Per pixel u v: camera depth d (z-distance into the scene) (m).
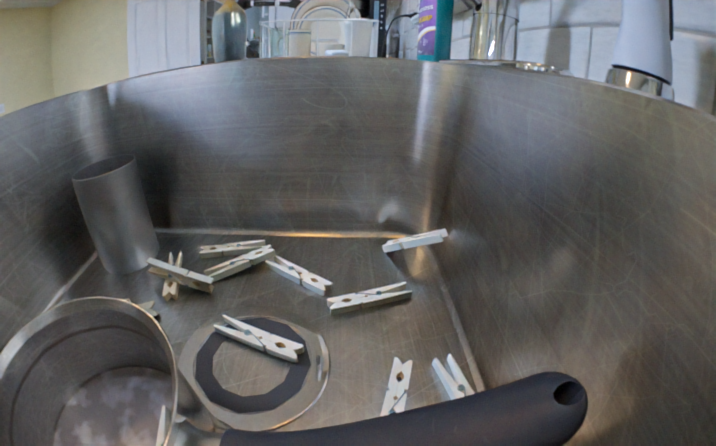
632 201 0.078
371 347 0.205
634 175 0.077
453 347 0.203
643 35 0.081
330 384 0.175
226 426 0.138
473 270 0.214
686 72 0.104
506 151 0.174
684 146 0.053
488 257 0.193
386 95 0.279
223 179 0.309
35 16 1.682
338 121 0.289
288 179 0.313
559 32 0.249
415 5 0.881
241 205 0.324
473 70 0.218
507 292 0.164
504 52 0.249
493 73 0.186
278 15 1.848
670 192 0.060
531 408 0.070
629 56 0.093
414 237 0.287
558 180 0.124
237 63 0.257
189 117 0.277
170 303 0.226
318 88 0.274
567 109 0.114
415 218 0.327
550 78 0.124
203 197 0.317
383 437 0.077
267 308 0.233
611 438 0.062
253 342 0.193
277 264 0.277
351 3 0.683
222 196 0.318
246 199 0.321
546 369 0.115
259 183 0.314
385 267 0.290
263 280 0.265
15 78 1.738
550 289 0.124
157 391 0.146
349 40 0.726
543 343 0.122
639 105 0.071
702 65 0.086
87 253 0.258
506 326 0.159
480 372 0.178
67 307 0.120
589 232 0.102
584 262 0.103
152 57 2.504
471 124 0.227
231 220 0.331
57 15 2.012
